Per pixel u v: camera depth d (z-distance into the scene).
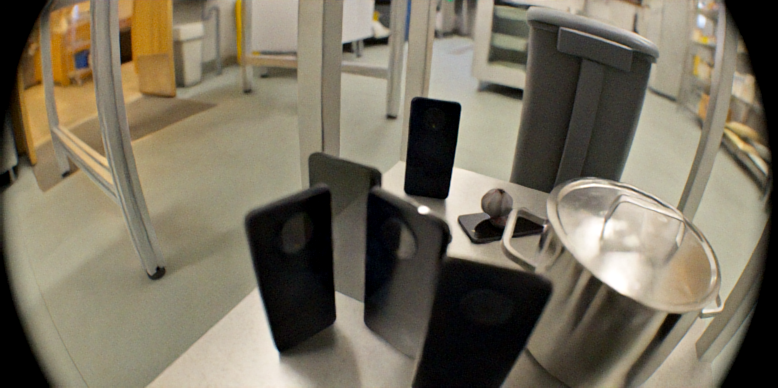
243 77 1.892
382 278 0.317
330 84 0.381
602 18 3.115
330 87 0.383
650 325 0.219
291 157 1.197
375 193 0.284
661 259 0.262
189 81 2.134
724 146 2.216
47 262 0.588
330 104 0.393
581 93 0.608
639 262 0.261
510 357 0.237
